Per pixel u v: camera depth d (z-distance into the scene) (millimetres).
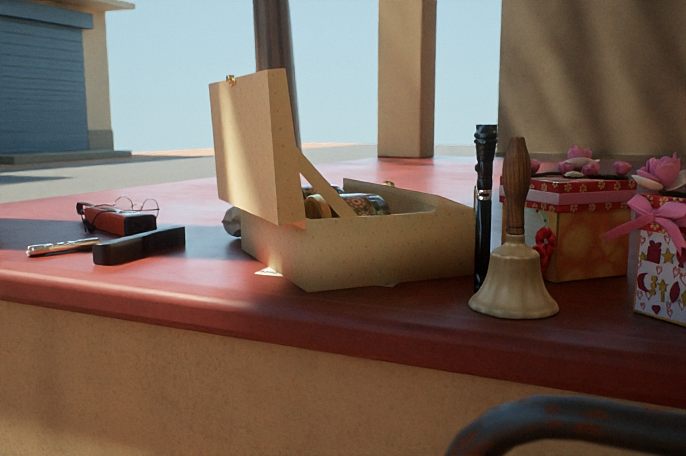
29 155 10676
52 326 795
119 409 767
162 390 735
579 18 4514
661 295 585
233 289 701
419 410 606
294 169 664
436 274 747
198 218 1221
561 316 602
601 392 518
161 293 696
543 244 735
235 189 808
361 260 708
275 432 678
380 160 3081
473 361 557
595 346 523
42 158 10797
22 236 1030
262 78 656
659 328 567
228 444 706
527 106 4737
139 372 746
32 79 11551
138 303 706
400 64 3223
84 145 12672
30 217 1236
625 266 759
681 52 4288
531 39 4663
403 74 3223
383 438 626
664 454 240
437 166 2657
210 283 727
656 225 584
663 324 578
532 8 4632
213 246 945
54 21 11657
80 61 12457
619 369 508
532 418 257
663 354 504
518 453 572
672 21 4285
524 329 565
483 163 658
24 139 11469
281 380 666
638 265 606
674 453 238
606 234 611
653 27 4335
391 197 834
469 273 765
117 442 776
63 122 12208
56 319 790
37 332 808
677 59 4303
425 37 3200
